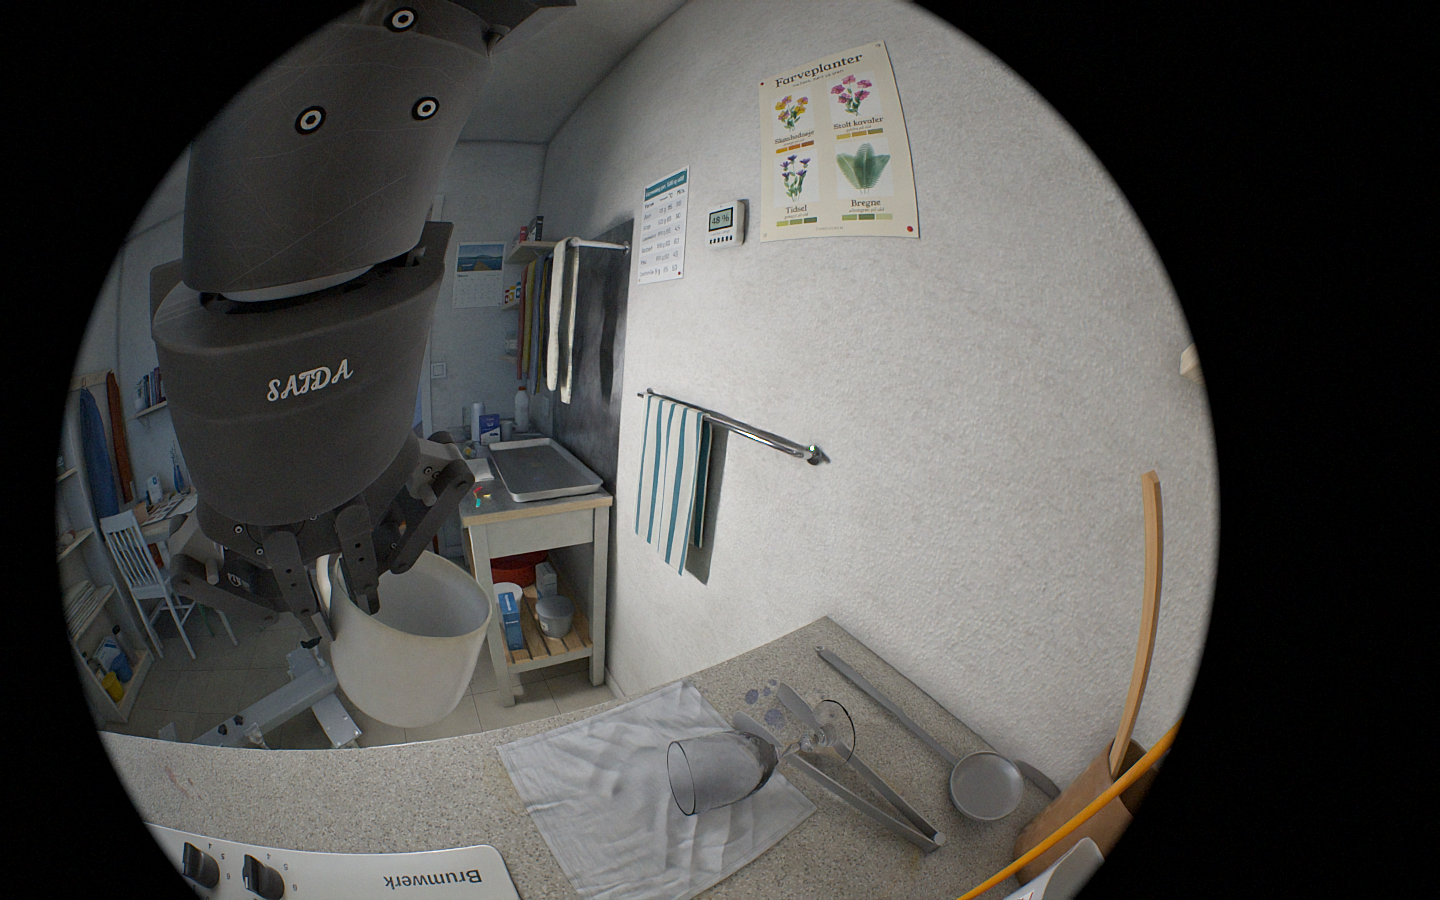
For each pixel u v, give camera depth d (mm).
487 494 1139
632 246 914
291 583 96
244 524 72
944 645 377
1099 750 125
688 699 417
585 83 881
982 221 216
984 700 309
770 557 671
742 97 429
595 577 1304
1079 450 197
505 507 1084
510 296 1623
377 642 144
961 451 343
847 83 245
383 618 220
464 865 203
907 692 403
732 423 712
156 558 837
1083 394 179
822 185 394
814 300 490
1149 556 76
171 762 118
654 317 883
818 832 250
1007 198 168
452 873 192
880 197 324
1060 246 138
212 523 61
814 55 248
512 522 1109
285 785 202
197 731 643
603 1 351
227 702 875
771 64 327
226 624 1127
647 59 598
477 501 1085
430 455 126
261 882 82
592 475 1278
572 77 824
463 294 1739
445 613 231
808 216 442
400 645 147
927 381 367
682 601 953
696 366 777
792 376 565
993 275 237
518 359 1436
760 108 409
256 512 54
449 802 263
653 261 837
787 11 202
